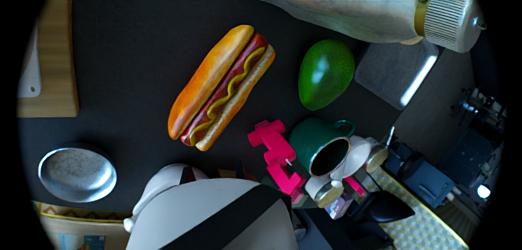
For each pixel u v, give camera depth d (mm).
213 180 94
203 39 230
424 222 2149
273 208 88
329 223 2036
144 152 268
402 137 2692
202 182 93
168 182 245
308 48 299
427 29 103
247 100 298
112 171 244
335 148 376
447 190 2037
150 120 250
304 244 1925
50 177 209
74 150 220
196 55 236
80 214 1153
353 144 399
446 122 3375
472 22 86
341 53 254
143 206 244
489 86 2789
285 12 256
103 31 183
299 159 344
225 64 211
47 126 197
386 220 1813
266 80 295
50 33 150
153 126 255
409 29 115
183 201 83
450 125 3605
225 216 71
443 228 1983
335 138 313
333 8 127
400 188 2447
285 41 277
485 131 2677
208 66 215
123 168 265
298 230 1758
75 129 214
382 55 374
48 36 151
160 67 225
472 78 3029
